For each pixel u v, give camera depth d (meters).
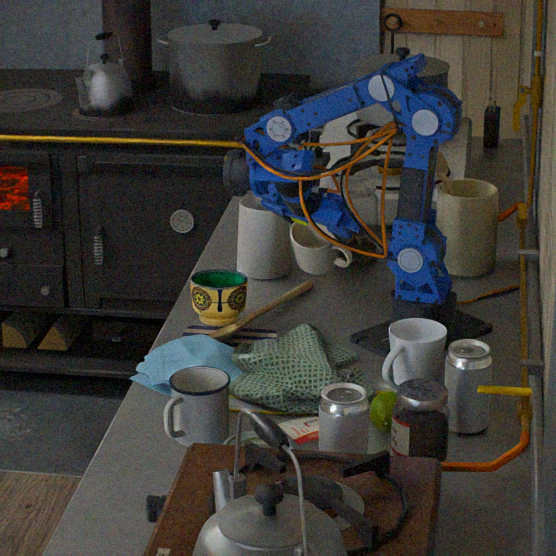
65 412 4.035
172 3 4.251
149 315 3.961
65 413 4.029
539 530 1.704
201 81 3.784
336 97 2.196
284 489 1.718
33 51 4.370
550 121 2.248
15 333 4.178
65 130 3.741
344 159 2.945
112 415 4.020
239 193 2.347
